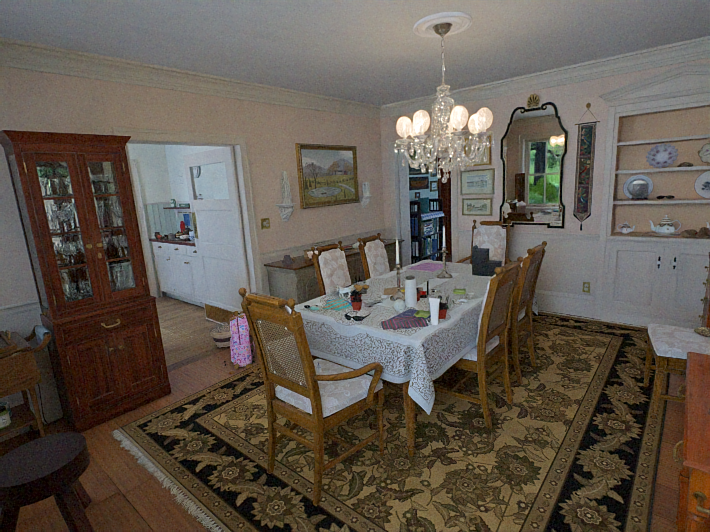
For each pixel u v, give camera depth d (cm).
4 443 258.7
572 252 418.4
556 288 435.8
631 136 392.6
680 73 333.3
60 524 191.3
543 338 370.2
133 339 286.9
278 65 326.5
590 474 201.8
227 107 366.1
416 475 208.2
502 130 440.6
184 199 586.5
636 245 380.0
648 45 331.7
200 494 203.9
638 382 285.1
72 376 259.6
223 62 310.6
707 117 354.7
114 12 215.9
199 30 246.6
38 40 247.3
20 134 230.4
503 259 415.4
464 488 197.6
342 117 484.9
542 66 377.8
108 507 200.0
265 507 193.1
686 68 328.8
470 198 477.1
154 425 267.3
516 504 186.1
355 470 214.4
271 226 416.7
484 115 253.0
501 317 251.7
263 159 401.6
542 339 368.1
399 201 559.4
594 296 412.9
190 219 586.7
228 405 286.9
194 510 194.0
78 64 273.3
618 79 365.3
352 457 224.7
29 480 158.0
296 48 288.9
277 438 218.8
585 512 179.6
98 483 217.3
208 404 289.8
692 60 330.3
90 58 276.1
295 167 434.7
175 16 225.2
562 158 403.9
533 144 420.2
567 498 187.8
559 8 245.6
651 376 292.2
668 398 237.5
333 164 477.9
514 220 449.9
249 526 182.8
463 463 214.9
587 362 319.3
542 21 265.1
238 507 194.1
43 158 241.7
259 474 215.6
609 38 307.9
